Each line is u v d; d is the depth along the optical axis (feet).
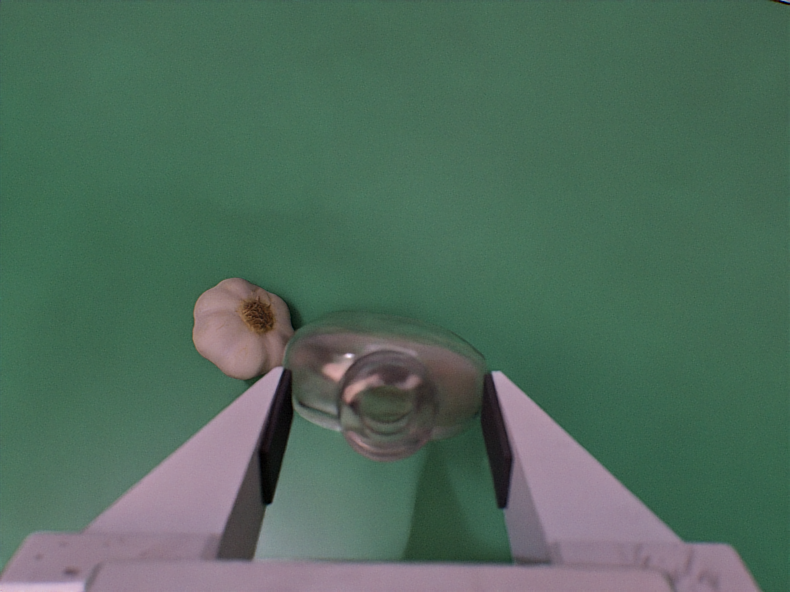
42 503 0.904
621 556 0.305
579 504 0.357
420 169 1.182
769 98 1.262
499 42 1.338
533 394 0.977
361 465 0.927
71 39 1.340
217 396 0.976
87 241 1.108
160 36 1.346
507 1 1.397
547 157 1.195
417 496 0.907
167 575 0.234
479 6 1.390
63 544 0.303
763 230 1.117
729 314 1.041
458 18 1.373
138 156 1.196
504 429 0.442
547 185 1.164
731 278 1.073
